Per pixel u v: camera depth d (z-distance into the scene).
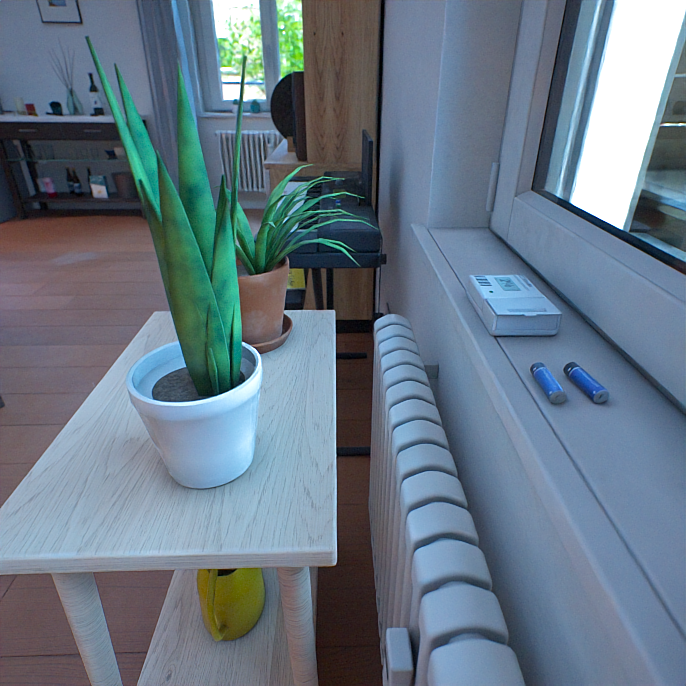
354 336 2.222
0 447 1.551
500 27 0.781
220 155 4.128
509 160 0.769
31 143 4.149
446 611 0.392
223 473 0.528
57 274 2.924
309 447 0.597
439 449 0.563
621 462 0.358
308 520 0.498
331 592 1.112
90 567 0.471
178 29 3.654
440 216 0.925
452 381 0.738
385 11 1.639
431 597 0.408
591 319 0.527
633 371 0.470
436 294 0.849
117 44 3.820
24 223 3.950
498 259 0.763
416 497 0.503
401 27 1.257
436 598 0.405
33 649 1.005
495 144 0.865
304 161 1.900
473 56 0.799
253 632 0.833
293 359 0.785
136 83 3.950
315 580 0.919
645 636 0.247
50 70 3.895
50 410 1.723
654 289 0.423
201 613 0.863
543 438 0.382
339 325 2.229
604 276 0.501
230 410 0.481
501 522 0.524
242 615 0.806
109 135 3.767
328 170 1.879
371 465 1.031
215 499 0.523
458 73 0.810
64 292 2.677
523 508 0.461
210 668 0.783
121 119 0.397
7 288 2.726
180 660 0.794
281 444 0.602
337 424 1.653
